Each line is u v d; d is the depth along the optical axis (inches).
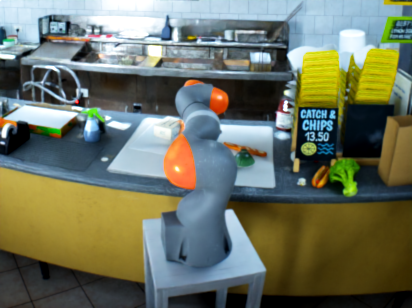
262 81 127.91
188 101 58.39
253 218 59.59
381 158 60.59
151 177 64.82
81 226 66.45
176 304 67.29
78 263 67.88
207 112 54.61
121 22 165.82
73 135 81.43
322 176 59.88
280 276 59.77
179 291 40.44
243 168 66.93
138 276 65.44
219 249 44.71
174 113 135.08
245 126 86.16
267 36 153.24
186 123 54.34
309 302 64.78
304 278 58.92
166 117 85.77
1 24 178.88
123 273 66.03
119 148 76.06
